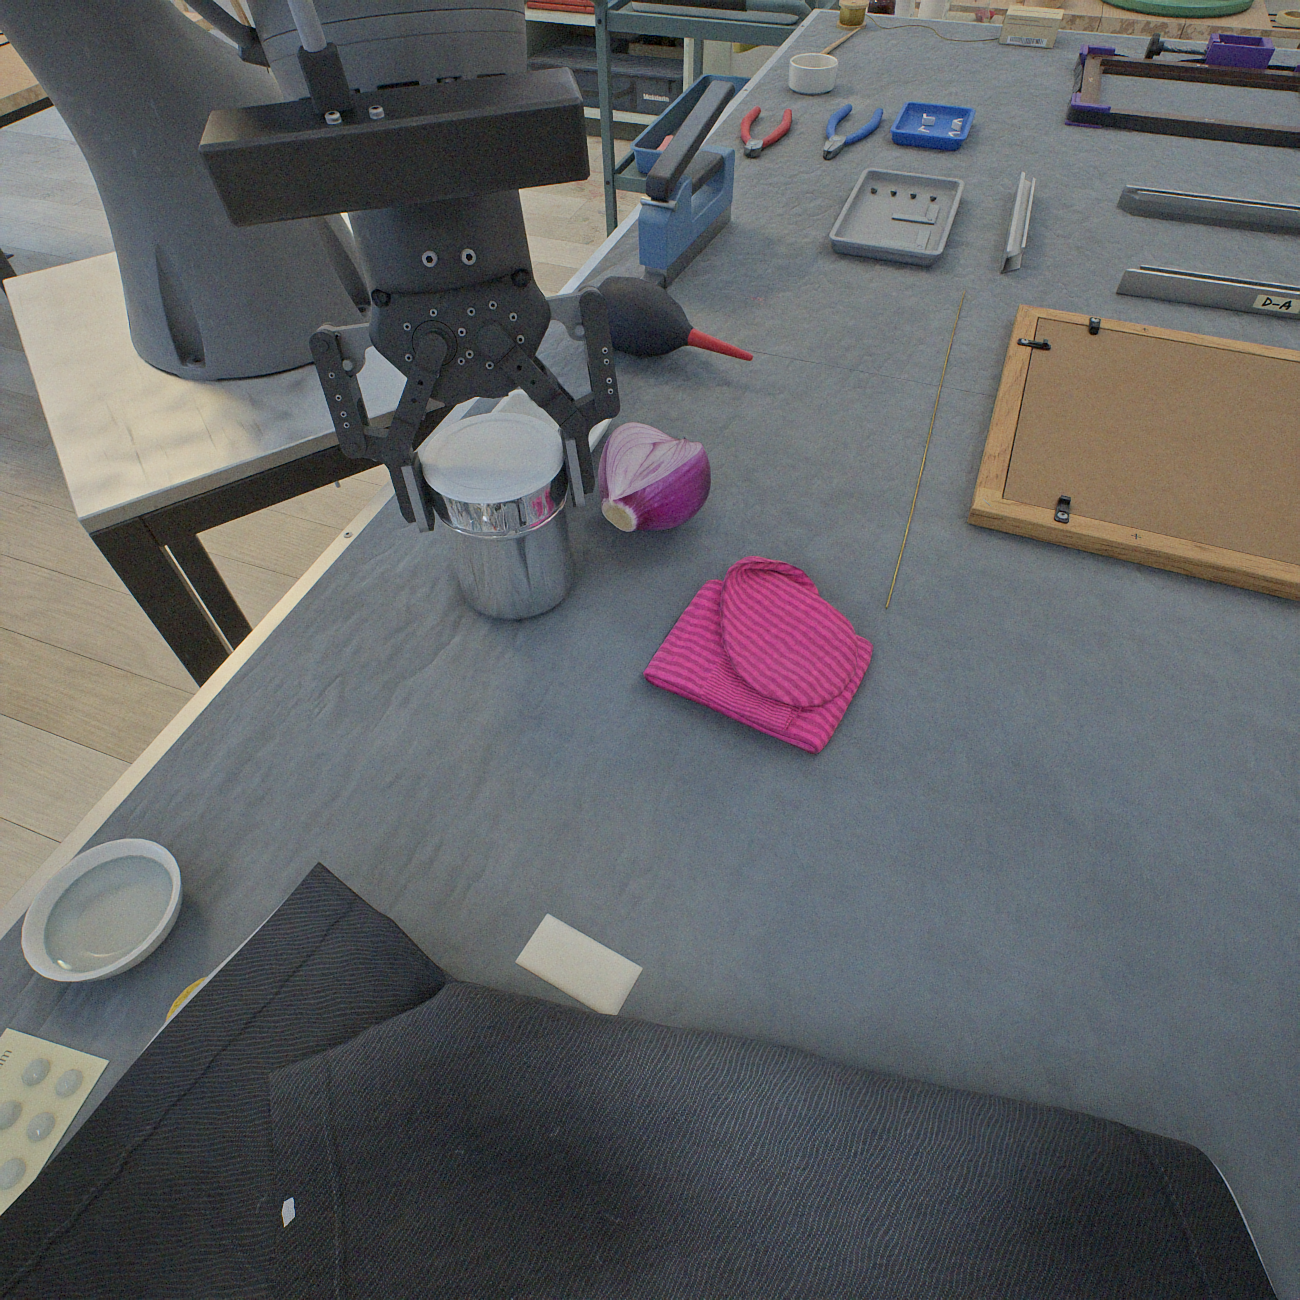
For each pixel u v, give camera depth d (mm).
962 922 368
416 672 463
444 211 334
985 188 865
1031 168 897
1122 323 663
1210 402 593
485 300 377
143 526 659
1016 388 607
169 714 1554
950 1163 293
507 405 605
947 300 718
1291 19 2600
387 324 376
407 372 388
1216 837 393
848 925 368
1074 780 413
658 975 355
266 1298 285
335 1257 289
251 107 277
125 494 645
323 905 352
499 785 416
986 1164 293
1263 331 679
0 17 567
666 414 617
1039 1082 327
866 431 600
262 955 341
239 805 411
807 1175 294
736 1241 289
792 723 426
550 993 351
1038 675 456
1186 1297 278
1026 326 662
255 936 344
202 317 713
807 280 744
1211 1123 317
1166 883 378
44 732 1532
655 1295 282
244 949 341
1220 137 936
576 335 397
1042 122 982
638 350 646
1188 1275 281
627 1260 288
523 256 366
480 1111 306
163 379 747
